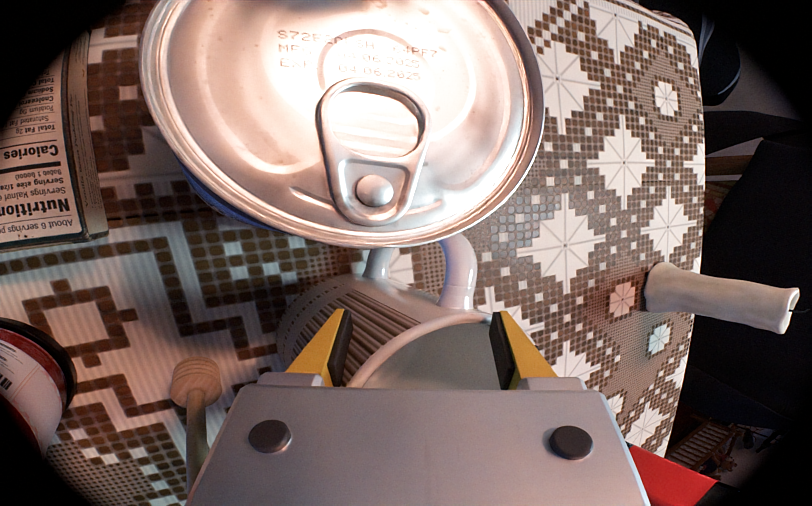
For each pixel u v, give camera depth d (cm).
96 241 14.3
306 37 6.7
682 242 34.7
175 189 15.4
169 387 16.6
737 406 51.3
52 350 13.2
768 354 46.1
